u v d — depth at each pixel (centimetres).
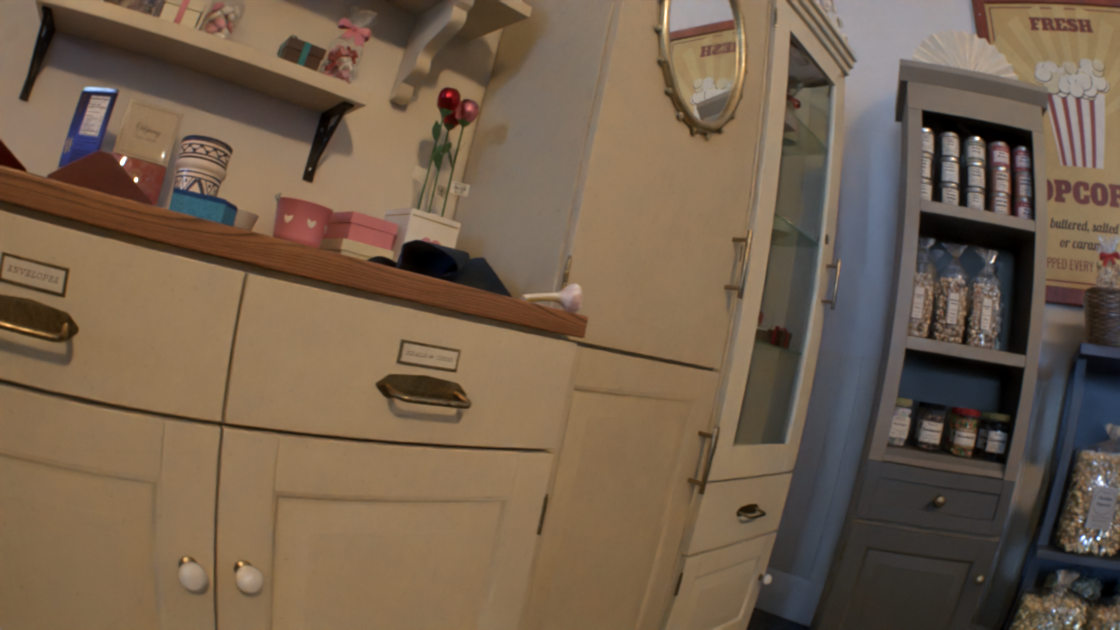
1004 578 134.3
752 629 175.9
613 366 99.7
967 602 118.2
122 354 41.9
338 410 57.9
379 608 62.0
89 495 39.3
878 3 203.7
